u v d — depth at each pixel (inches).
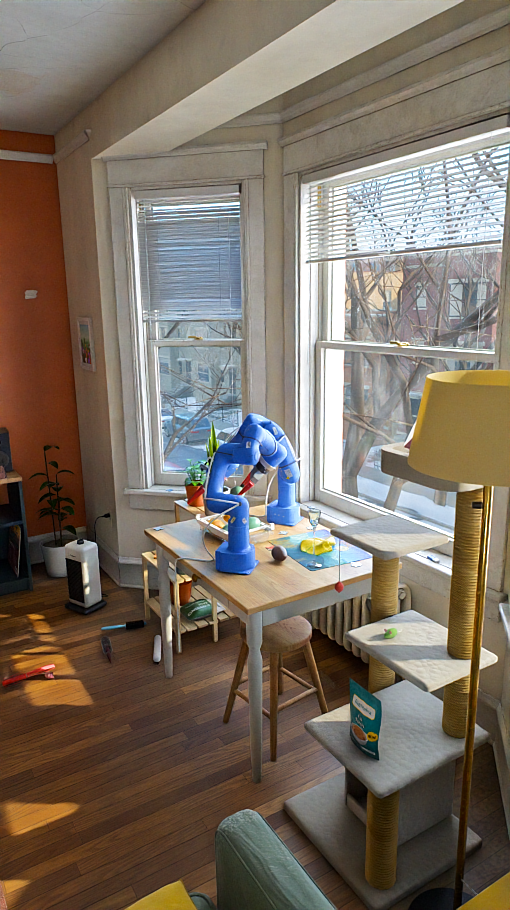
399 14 69.38
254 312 133.85
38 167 154.85
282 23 74.00
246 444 94.43
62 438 170.86
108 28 95.73
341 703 110.54
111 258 139.43
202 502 135.24
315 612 125.20
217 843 55.78
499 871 77.61
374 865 73.28
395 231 104.37
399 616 83.84
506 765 88.15
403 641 77.69
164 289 139.07
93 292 146.06
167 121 108.44
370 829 72.67
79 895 75.48
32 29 95.58
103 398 150.51
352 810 84.87
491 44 83.85
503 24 81.63
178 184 132.18
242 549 94.21
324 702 103.16
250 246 130.84
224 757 97.94
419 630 80.23
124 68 112.06
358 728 73.55
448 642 74.59
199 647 129.37
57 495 160.23
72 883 77.06
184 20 93.33
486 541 58.67
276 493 143.06
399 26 72.43
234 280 134.85
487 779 92.47
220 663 123.49
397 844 79.23
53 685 117.34
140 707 110.47
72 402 170.36
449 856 78.08
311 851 80.92
